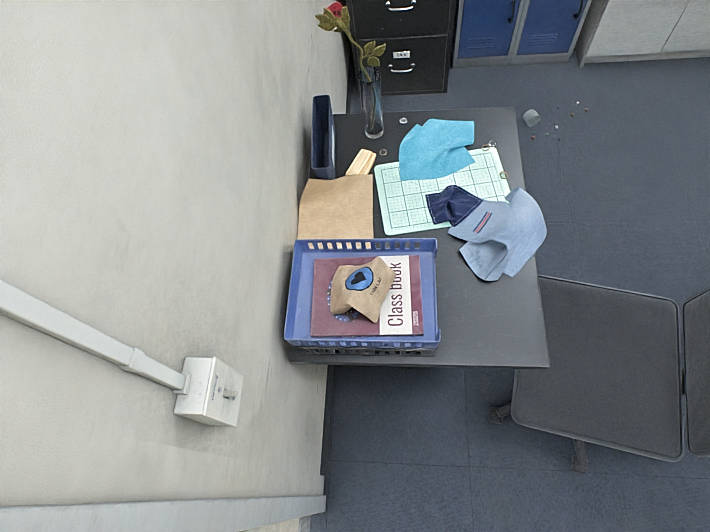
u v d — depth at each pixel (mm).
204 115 705
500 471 1651
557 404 1295
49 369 397
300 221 1305
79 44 436
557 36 2325
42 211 390
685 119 2228
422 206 1306
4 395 353
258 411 954
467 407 1758
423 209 1302
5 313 346
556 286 1457
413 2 2010
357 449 1735
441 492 1642
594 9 2248
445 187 1326
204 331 702
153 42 563
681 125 2216
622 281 1910
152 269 559
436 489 1648
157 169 571
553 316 1412
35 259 383
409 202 1317
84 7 443
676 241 1961
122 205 500
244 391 873
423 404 1780
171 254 604
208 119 719
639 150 2179
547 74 2449
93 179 454
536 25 2277
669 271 1907
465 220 1267
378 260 1079
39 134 388
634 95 2325
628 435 1247
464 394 1780
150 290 554
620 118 2272
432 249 1157
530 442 1682
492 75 2488
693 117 2229
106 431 472
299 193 1328
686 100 2277
